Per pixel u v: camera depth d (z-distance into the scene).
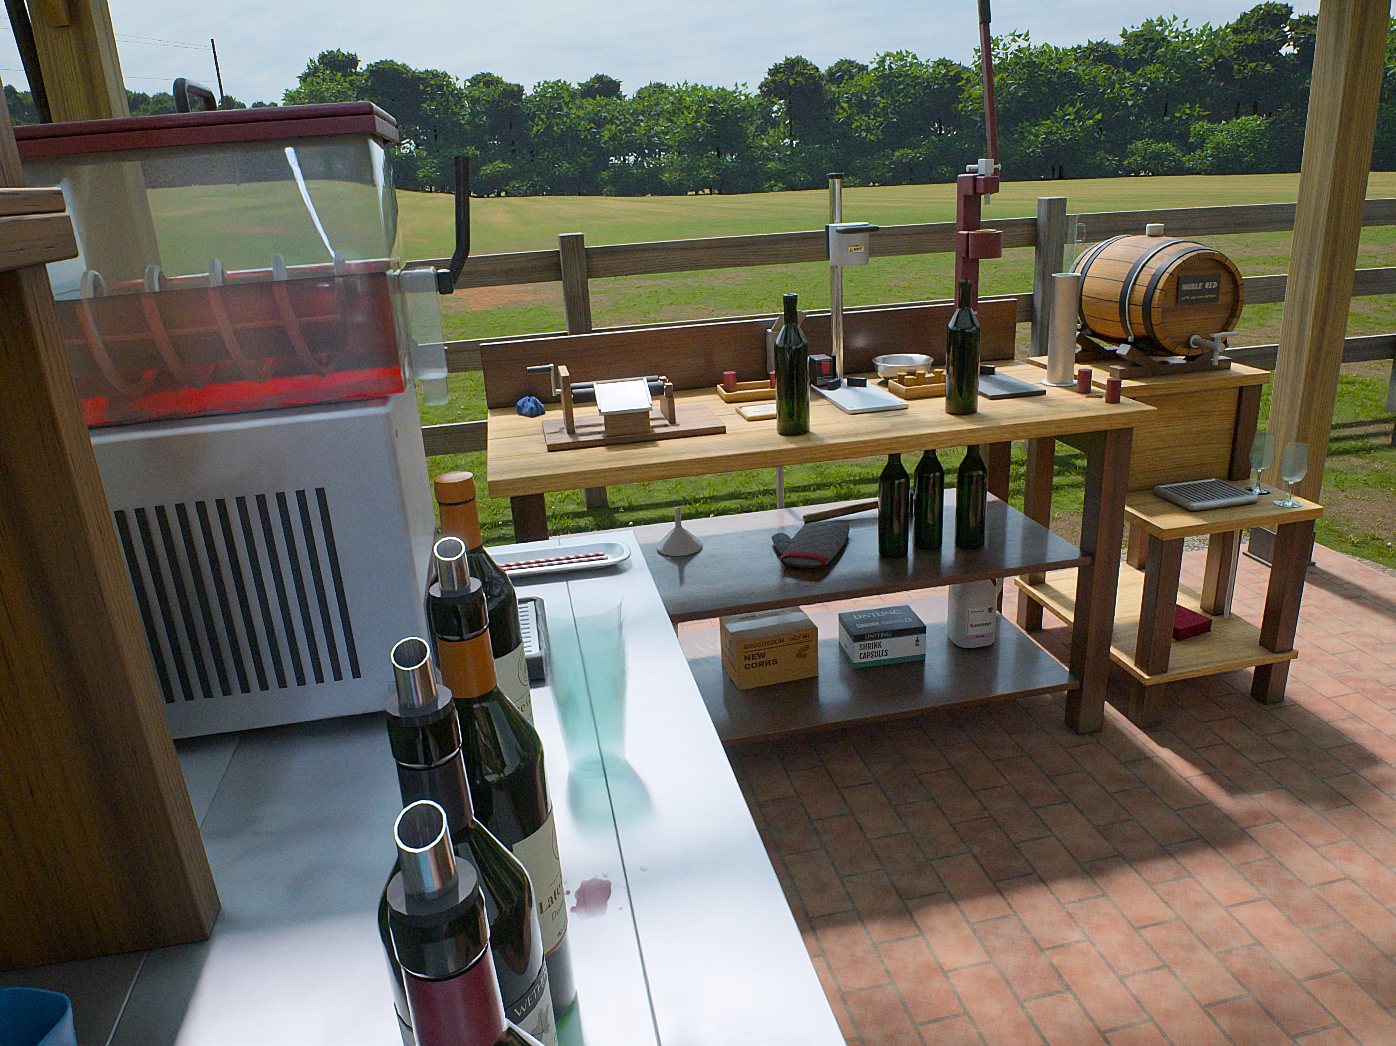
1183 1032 1.613
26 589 0.602
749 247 4.308
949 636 2.685
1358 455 4.542
